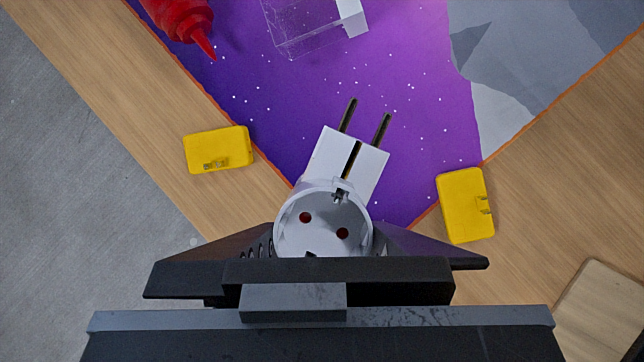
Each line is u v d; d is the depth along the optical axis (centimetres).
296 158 39.4
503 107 36.1
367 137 38.2
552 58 35.2
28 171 150.0
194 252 10.9
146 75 41.4
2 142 150.9
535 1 35.2
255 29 39.2
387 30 37.3
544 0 35.1
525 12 35.3
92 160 145.5
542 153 36.0
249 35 39.3
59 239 149.7
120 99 42.1
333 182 16.7
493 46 35.9
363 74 37.9
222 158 39.1
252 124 39.9
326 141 19.5
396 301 9.2
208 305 9.4
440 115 37.0
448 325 8.5
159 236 143.3
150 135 41.8
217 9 39.7
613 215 35.4
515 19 35.5
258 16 39.0
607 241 35.6
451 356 7.9
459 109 36.7
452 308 8.7
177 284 9.2
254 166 40.2
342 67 38.1
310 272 8.9
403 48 37.1
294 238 18.7
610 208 35.4
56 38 42.8
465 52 36.3
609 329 35.1
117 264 146.6
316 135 38.9
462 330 8.3
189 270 9.5
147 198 143.0
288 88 39.1
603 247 35.7
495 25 35.8
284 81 39.1
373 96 37.8
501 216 36.8
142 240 144.4
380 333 8.3
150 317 8.6
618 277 34.7
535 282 36.7
